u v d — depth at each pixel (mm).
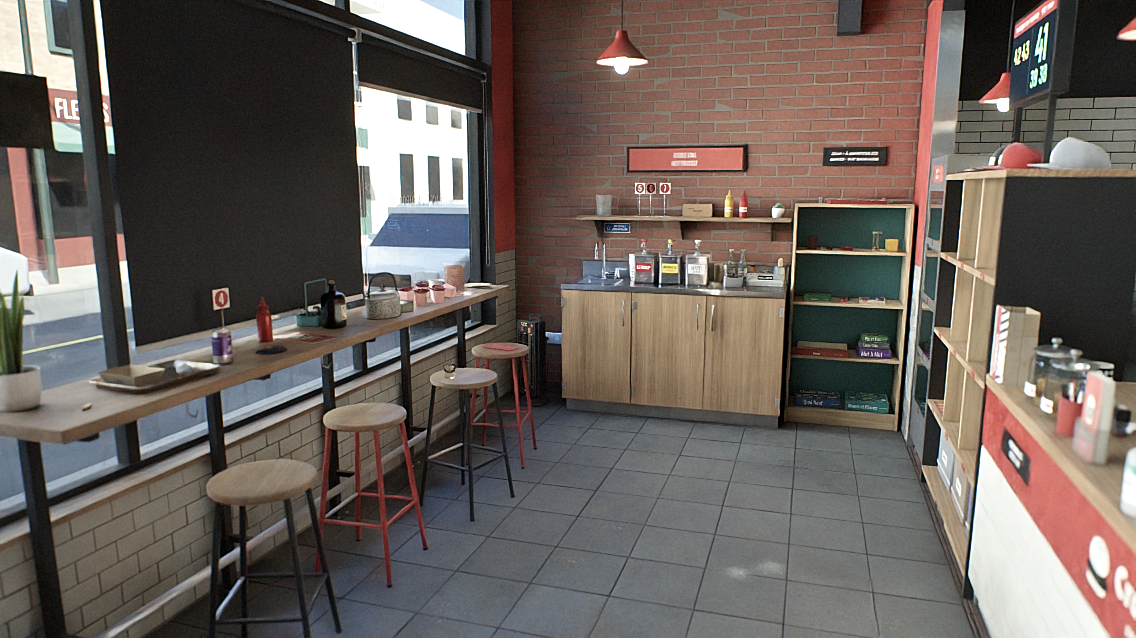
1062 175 2572
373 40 3868
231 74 2999
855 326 5164
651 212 5457
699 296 4920
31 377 2123
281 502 3324
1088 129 4570
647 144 5385
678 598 2919
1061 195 2583
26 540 2214
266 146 3215
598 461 4384
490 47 5187
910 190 4928
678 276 5125
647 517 3639
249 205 3135
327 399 3528
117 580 2525
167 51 2695
